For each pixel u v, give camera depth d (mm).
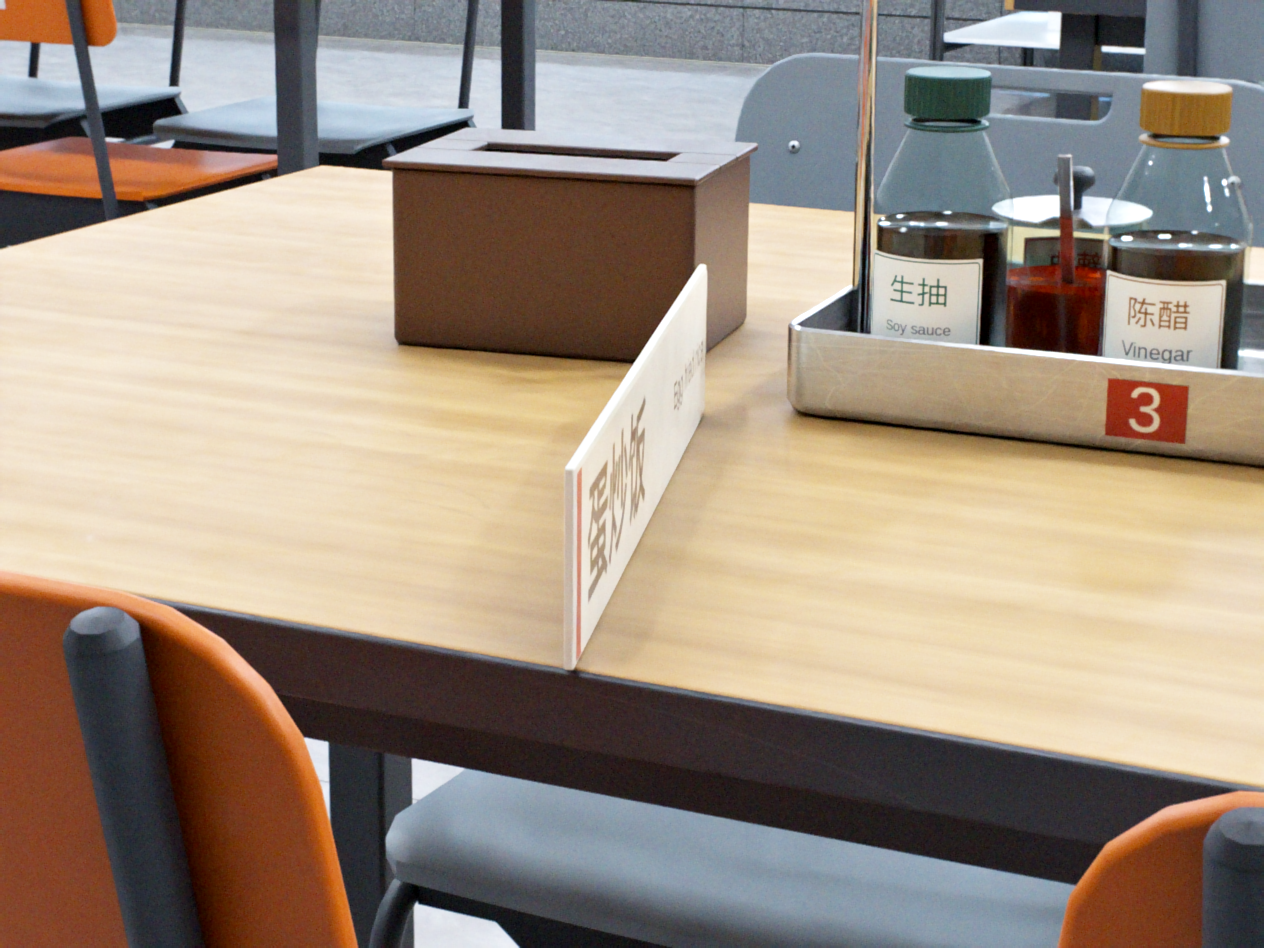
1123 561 856
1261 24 2602
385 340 1157
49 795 642
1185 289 969
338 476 944
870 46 1064
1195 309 971
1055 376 986
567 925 1429
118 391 1063
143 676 596
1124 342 984
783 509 910
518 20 3846
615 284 1111
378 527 884
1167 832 508
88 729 598
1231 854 483
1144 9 2792
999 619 798
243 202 1493
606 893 1333
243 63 8321
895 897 1323
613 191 1100
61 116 3987
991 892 1327
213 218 1443
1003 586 829
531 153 1204
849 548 867
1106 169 1579
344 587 822
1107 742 701
